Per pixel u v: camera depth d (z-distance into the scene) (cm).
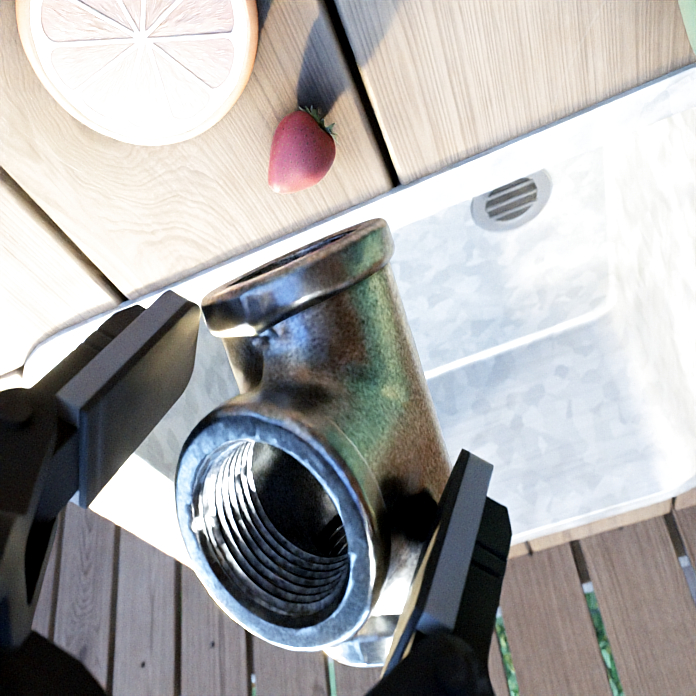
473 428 69.3
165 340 13.4
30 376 35.4
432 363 71.8
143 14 21.7
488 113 27.5
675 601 69.4
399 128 27.4
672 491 61.0
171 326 13.4
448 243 58.3
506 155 28.9
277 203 29.4
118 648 89.5
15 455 10.4
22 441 10.6
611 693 67.9
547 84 26.9
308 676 79.2
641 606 70.3
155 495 48.0
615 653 69.3
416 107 26.8
